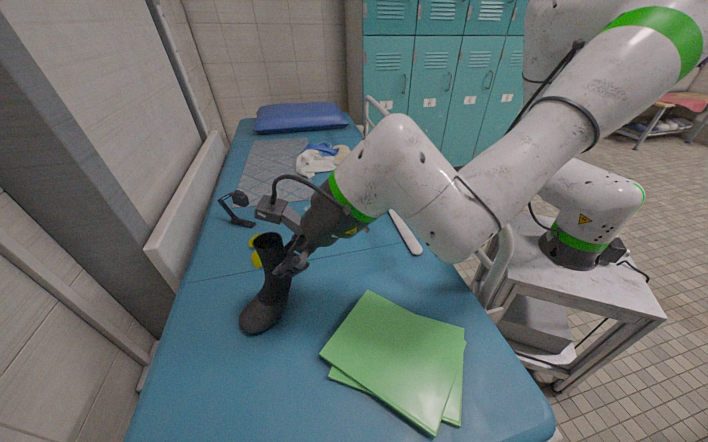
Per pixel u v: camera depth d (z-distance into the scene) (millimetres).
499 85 1738
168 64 888
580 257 697
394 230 783
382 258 692
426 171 324
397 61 1476
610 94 321
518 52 1635
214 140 1084
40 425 445
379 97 1571
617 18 355
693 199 1959
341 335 505
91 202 495
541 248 773
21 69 380
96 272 587
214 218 816
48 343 478
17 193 454
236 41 1590
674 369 1000
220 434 398
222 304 576
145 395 438
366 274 649
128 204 558
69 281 537
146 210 640
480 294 643
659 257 1473
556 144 336
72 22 507
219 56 1611
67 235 520
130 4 717
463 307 579
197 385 450
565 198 673
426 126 1775
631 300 642
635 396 926
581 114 329
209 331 527
